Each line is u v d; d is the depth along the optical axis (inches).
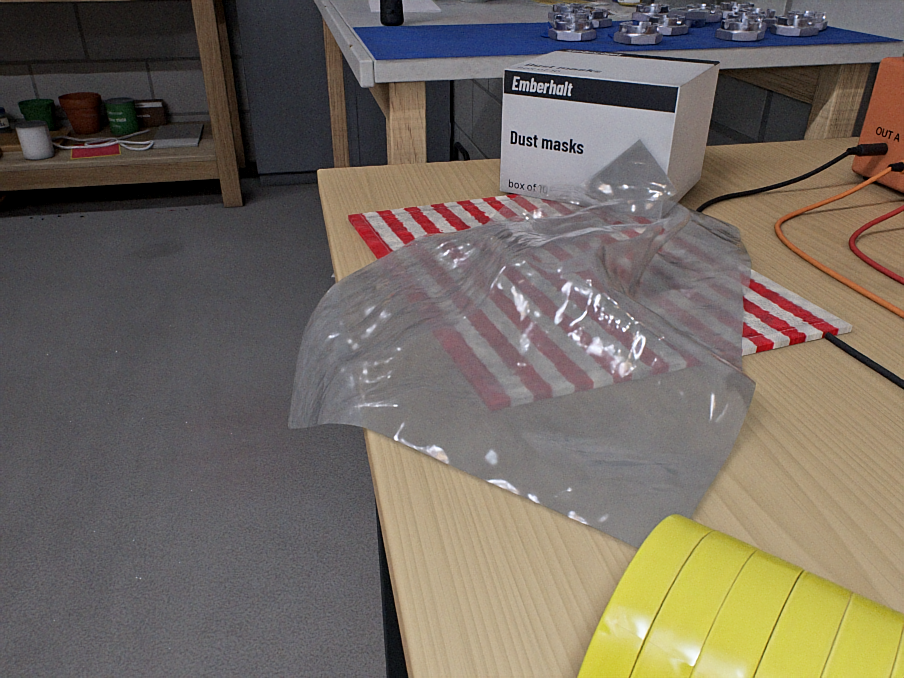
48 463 59.99
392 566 10.98
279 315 82.36
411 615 10.09
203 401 67.69
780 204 24.62
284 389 69.44
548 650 9.61
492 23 37.72
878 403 14.53
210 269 93.07
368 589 48.80
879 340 16.70
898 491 12.31
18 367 72.73
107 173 107.39
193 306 84.21
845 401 14.59
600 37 32.67
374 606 47.60
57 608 47.46
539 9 43.48
